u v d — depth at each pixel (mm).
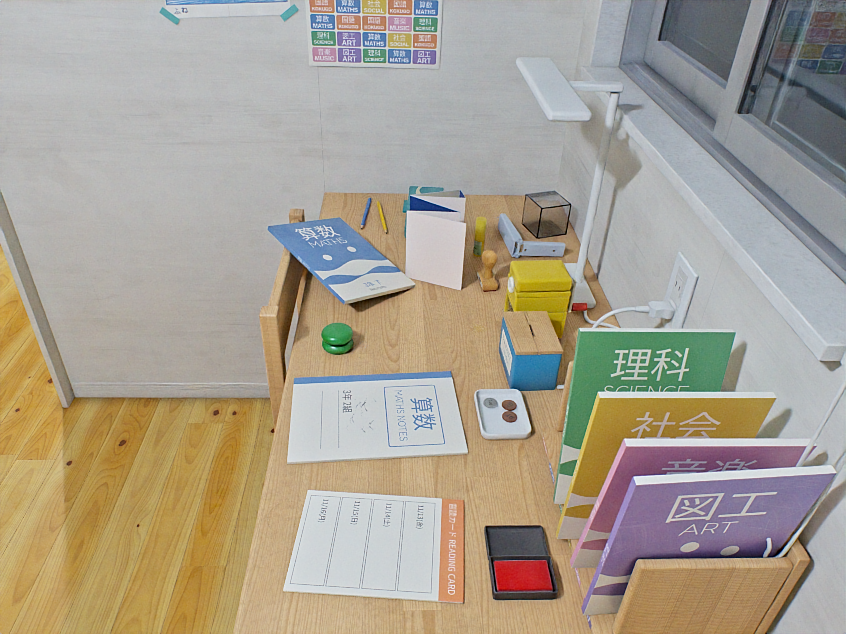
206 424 1983
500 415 1015
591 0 1423
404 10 1454
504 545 823
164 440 1925
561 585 783
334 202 1616
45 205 1693
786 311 666
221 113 1573
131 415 2004
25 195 1676
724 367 780
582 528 808
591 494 763
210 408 2040
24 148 1606
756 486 585
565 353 1152
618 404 665
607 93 1236
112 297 1861
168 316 1904
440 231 1253
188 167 1648
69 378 2024
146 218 1724
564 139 1638
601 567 669
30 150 1609
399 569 790
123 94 1540
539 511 871
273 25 1465
